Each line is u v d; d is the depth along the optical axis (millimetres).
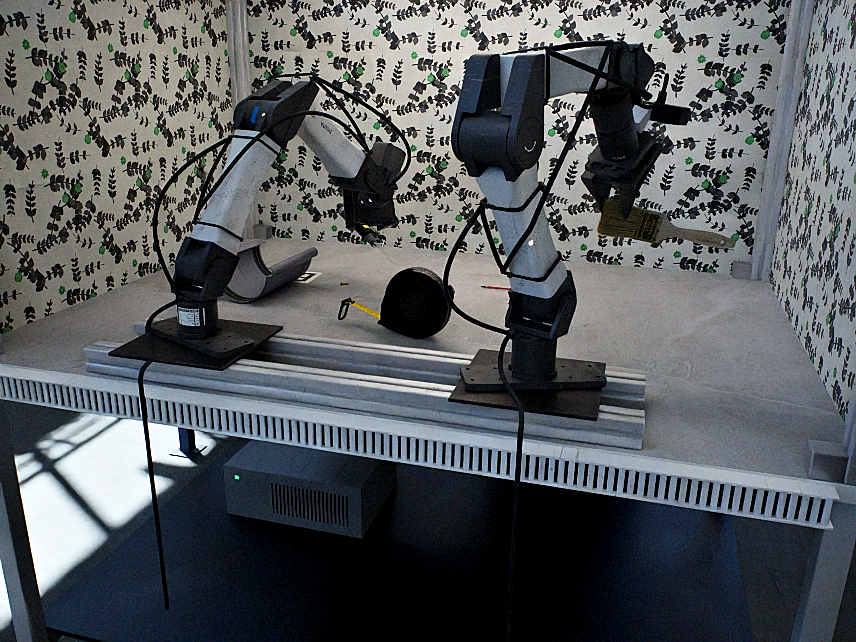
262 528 1784
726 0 1647
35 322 1407
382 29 1872
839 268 1166
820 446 911
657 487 935
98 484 2394
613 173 1113
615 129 1069
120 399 1128
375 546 1724
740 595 1581
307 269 1679
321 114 1233
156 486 2389
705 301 1604
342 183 1429
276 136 1193
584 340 1361
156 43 1674
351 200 1586
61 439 2676
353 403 1066
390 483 1931
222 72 1943
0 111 1290
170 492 2357
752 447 982
